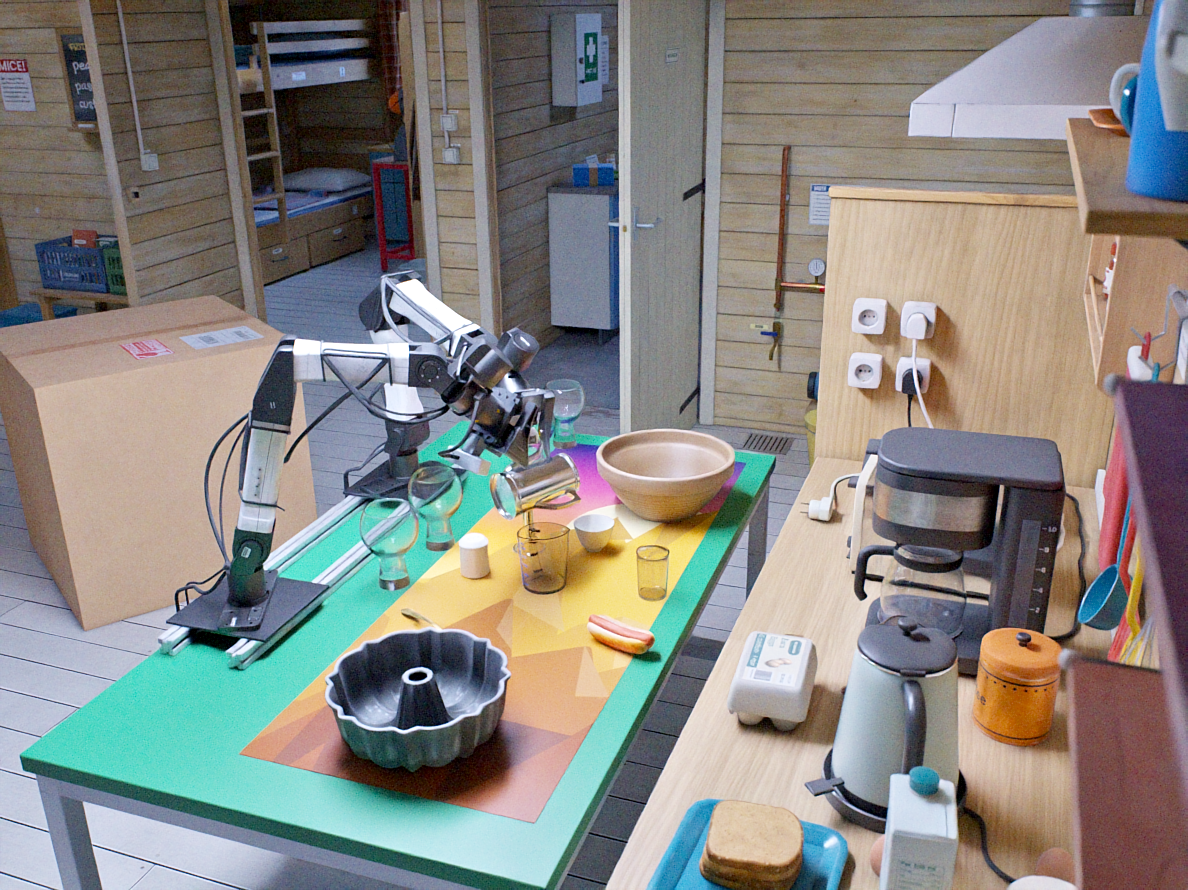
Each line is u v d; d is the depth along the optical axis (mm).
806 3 4177
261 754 1594
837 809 1403
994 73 2226
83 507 3241
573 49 5637
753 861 1249
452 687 1717
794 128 4352
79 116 5516
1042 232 2200
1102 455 2310
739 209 4541
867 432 2471
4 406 3644
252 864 2426
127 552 3358
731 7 4276
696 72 4275
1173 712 336
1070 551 2059
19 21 5460
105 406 3194
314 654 1841
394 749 1509
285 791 1519
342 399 1802
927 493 1593
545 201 5844
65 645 3282
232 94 5185
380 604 1993
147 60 4788
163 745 1618
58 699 3023
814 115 4311
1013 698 1500
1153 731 595
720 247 4625
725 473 2224
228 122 5229
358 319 6693
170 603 3488
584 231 5857
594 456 2630
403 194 8406
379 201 7676
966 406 2374
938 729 1336
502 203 5358
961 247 2263
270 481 1835
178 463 3371
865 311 2353
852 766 1383
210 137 5216
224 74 5146
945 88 2241
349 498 2353
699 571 2090
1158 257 1539
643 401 4092
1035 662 1484
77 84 5452
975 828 1374
